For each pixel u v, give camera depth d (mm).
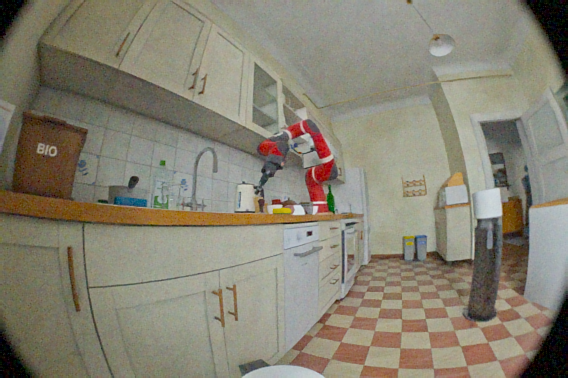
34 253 172
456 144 2143
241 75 1201
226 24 1544
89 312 238
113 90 640
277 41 2167
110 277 307
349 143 3926
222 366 489
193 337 449
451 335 668
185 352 410
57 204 224
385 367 637
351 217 2199
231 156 1483
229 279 608
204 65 920
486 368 270
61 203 232
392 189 3309
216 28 1002
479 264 795
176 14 743
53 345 133
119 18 481
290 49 2329
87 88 562
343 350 883
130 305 327
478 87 1725
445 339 661
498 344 350
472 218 1767
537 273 444
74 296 203
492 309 612
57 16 230
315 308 1146
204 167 1257
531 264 535
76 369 148
